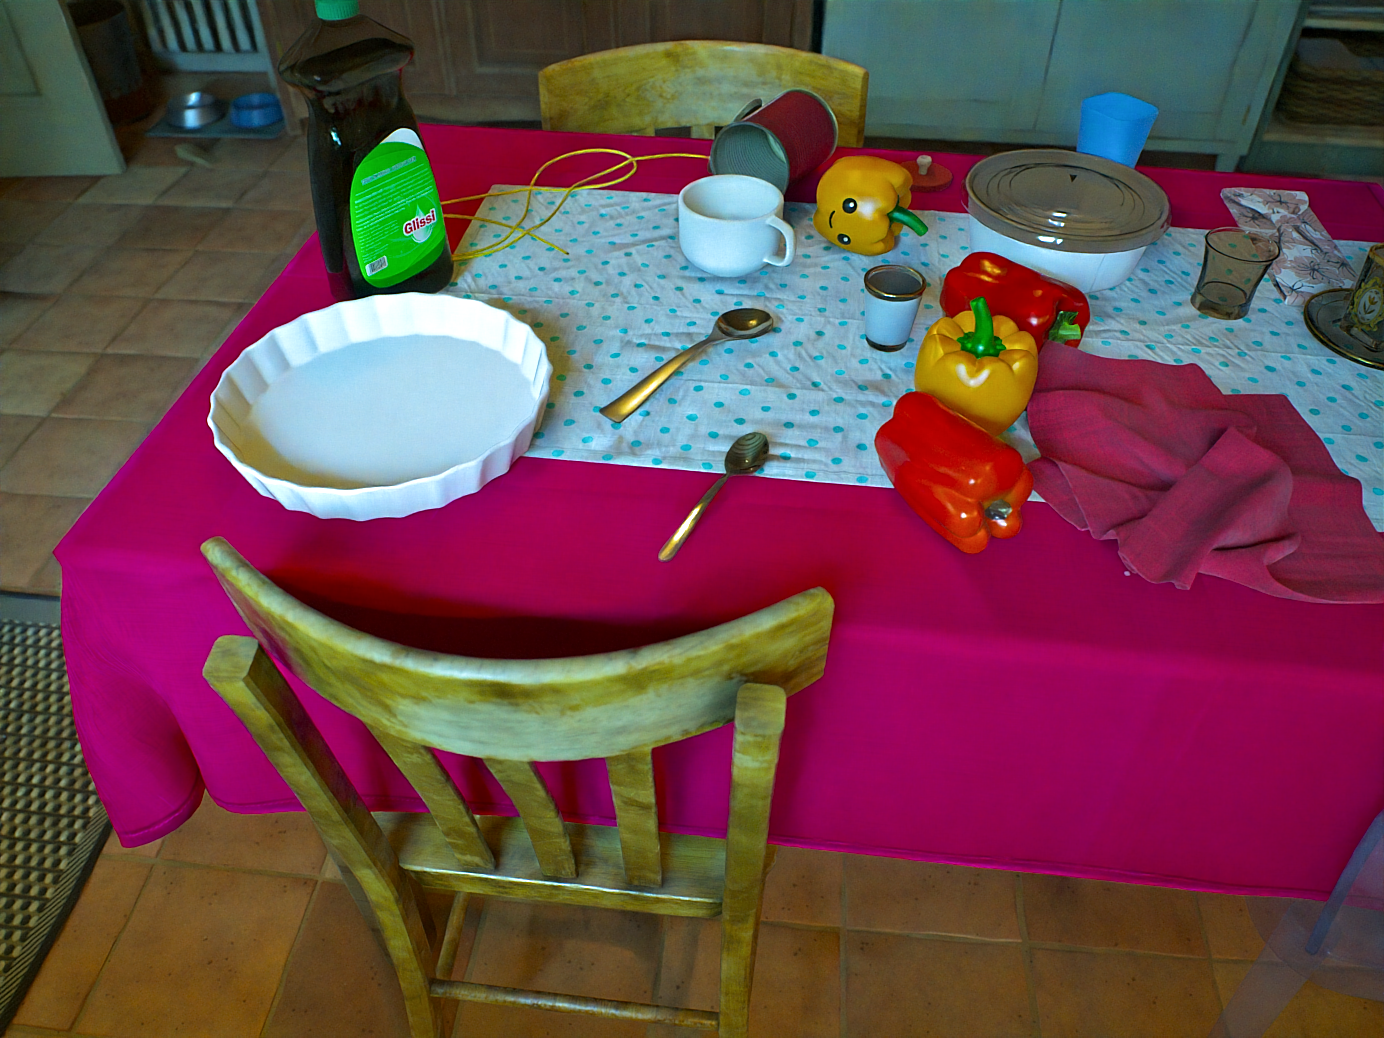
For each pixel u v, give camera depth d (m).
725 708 0.614
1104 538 0.701
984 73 2.658
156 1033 1.188
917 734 0.709
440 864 0.856
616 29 2.737
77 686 0.757
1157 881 0.795
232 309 2.329
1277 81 2.686
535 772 0.657
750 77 1.246
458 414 0.803
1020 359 0.737
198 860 1.350
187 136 3.022
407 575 0.686
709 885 0.844
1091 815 0.747
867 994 1.226
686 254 0.959
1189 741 0.674
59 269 2.465
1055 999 1.220
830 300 0.937
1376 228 1.045
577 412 0.816
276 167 2.867
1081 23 2.544
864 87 1.193
